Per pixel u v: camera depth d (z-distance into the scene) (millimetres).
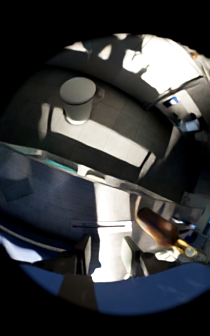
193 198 1420
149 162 1270
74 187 131
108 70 573
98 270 177
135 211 189
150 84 660
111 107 921
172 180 1560
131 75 603
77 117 649
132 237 201
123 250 82
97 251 166
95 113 863
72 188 130
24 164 88
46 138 689
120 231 182
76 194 134
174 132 1419
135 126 1093
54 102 627
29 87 379
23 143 563
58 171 117
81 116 658
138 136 1134
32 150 403
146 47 250
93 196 147
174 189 1634
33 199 101
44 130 660
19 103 389
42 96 529
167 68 402
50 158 603
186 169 1731
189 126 1201
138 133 1127
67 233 133
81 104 477
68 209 131
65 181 124
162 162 1380
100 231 160
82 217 143
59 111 686
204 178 1779
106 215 162
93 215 151
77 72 611
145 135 1176
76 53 301
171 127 1372
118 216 173
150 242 240
